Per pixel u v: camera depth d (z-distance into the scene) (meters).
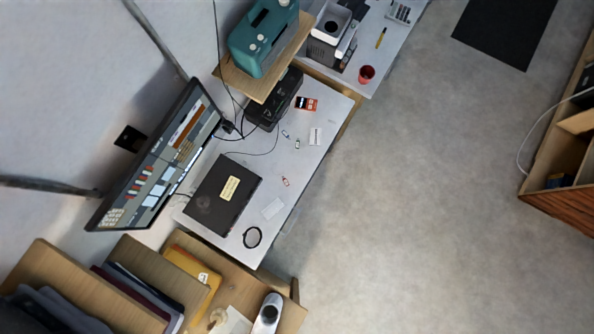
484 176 2.206
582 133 2.098
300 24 0.976
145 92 0.719
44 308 0.563
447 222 2.141
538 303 2.041
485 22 2.445
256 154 1.303
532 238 2.123
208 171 1.287
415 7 1.447
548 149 2.124
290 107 1.345
